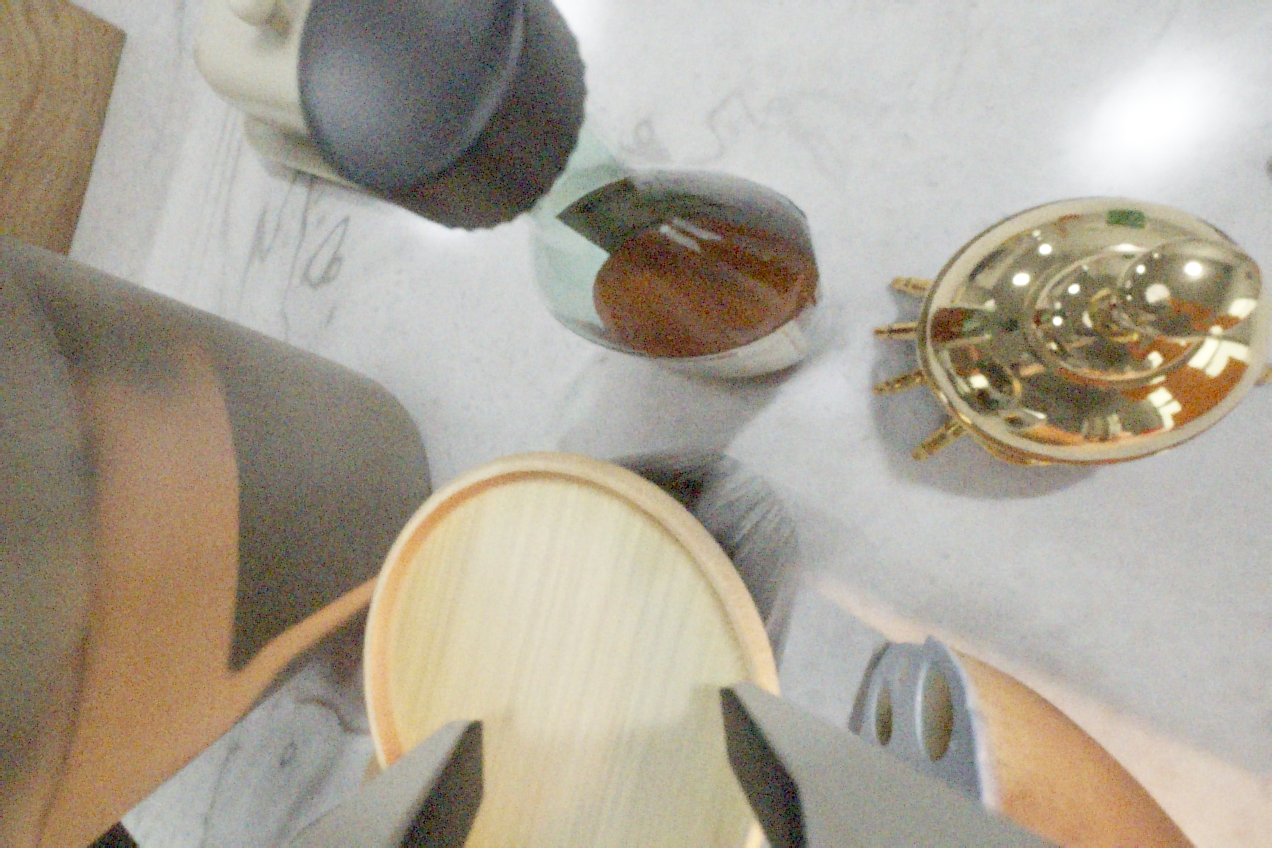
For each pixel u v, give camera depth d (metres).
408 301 0.320
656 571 0.125
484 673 0.140
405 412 0.309
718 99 0.258
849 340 0.233
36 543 0.126
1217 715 0.189
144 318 0.186
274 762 0.342
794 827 0.061
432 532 0.148
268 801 0.342
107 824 0.175
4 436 0.126
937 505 0.219
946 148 0.223
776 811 0.064
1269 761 0.185
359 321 0.333
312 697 0.332
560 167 0.073
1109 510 0.200
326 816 0.063
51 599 0.127
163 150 0.404
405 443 0.288
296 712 0.337
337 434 0.238
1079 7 0.210
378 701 0.149
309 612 0.218
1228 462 0.190
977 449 0.215
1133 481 0.198
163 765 0.179
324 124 0.069
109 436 0.151
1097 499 0.201
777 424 0.242
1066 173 0.209
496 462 0.138
